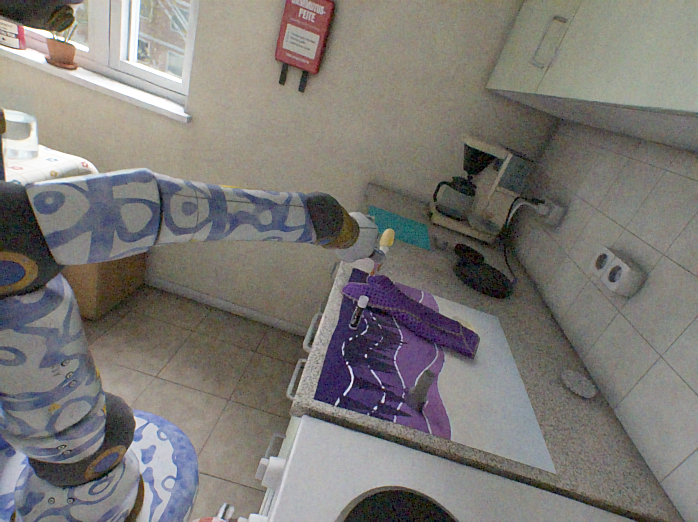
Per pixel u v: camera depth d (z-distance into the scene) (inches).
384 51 56.28
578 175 47.49
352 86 58.63
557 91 29.93
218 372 64.26
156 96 65.27
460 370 28.24
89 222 12.51
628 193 37.36
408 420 22.42
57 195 12.25
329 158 63.54
